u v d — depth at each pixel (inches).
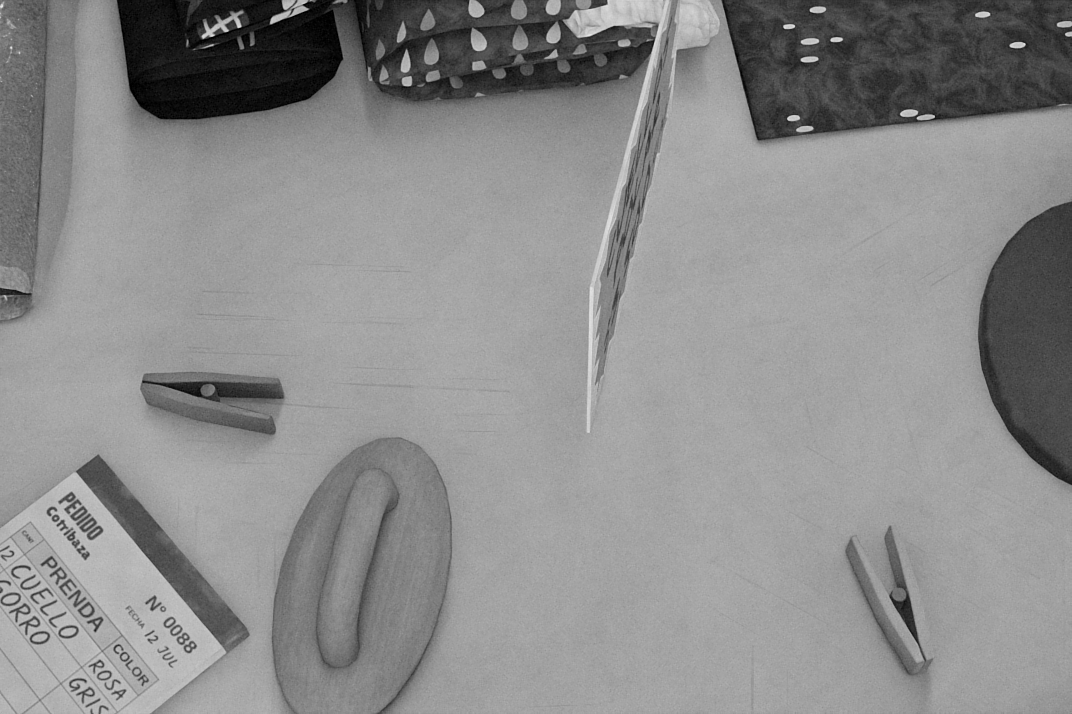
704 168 32.77
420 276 31.67
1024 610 28.83
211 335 31.10
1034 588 29.01
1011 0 34.33
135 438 30.17
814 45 33.72
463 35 31.27
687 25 32.61
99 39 34.10
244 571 29.07
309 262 31.79
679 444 30.18
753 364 30.90
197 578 28.60
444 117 33.26
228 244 31.96
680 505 29.67
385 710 28.01
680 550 29.30
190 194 32.45
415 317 31.29
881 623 28.53
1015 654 28.48
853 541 28.72
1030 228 31.73
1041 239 31.57
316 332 31.14
